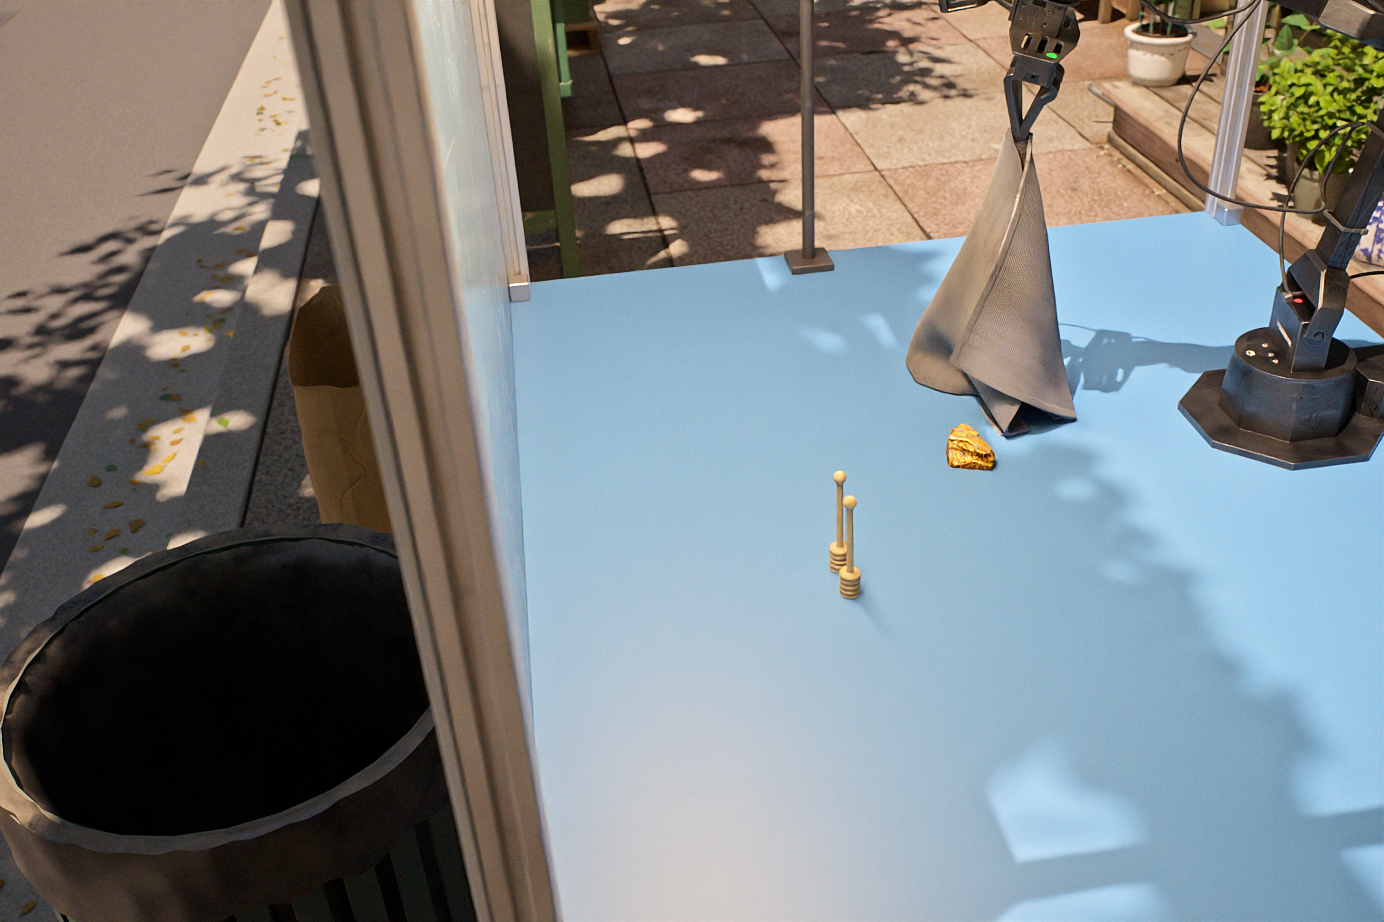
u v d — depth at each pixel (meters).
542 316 1.790
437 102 0.884
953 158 4.459
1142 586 1.249
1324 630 1.185
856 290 1.807
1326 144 3.282
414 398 0.459
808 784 1.064
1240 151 1.894
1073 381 1.573
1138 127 4.282
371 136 0.415
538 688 1.175
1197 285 1.767
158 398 3.596
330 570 1.400
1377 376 1.442
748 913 0.963
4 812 1.097
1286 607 1.213
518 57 3.424
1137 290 1.764
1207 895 0.955
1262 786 1.037
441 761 1.166
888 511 1.372
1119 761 1.067
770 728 1.119
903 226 4.007
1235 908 0.944
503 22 3.391
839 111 4.918
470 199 1.144
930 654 1.186
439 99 0.906
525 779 0.561
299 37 0.390
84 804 1.315
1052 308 1.438
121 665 1.357
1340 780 1.038
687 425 1.535
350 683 1.487
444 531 0.495
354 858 1.116
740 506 1.393
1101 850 0.993
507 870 0.591
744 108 5.004
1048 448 1.455
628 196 4.324
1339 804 1.018
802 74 1.731
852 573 1.247
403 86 0.401
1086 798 1.037
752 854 1.008
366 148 0.410
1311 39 3.885
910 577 1.279
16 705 1.219
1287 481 1.380
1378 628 1.183
